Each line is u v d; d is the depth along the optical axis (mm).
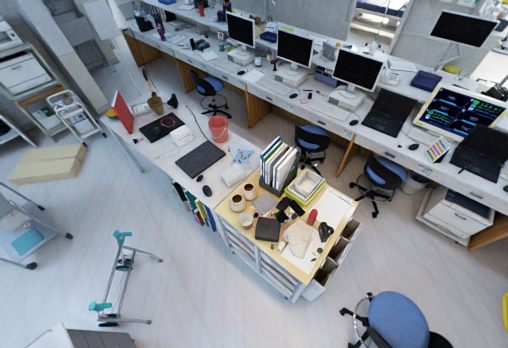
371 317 1547
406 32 3583
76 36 3869
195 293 2163
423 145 2213
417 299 2122
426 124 2283
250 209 1682
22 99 3339
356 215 2647
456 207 2187
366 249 2407
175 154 2025
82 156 3186
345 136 2469
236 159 1980
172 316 2051
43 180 2945
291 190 1676
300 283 1514
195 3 3737
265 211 1650
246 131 3526
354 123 2375
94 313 2069
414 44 3675
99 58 4720
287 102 2679
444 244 2435
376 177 2256
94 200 2791
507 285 2189
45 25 2793
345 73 2428
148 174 3029
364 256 2363
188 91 4154
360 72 2322
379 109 2446
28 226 2337
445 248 2408
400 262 2324
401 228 2547
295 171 1747
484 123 1997
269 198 1710
